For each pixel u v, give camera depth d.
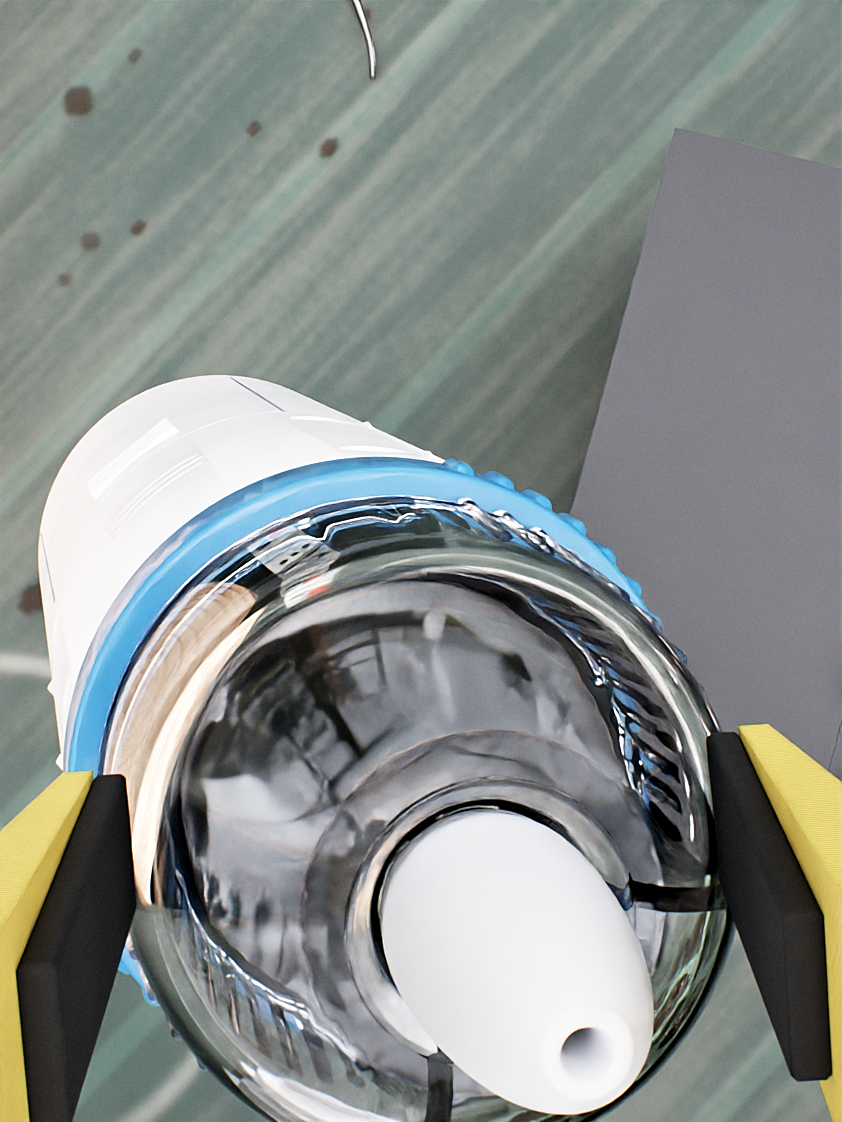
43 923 0.132
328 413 0.235
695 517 0.331
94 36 0.424
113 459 0.241
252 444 0.207
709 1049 0.404
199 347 0.419
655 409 0.333
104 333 0.420
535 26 0.419
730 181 0.334
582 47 0.418
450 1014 0.133
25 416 0.420
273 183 0.420
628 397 0.333
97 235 0.421
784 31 0.416
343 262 0.418
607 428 0.333
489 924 0.134
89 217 0.422
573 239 0.416
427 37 0.420
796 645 0.329
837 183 0.333
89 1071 0.411
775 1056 0.404
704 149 0.335
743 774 0.148
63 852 0.144
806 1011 0.126
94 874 0.141
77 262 0.421
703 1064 0.404
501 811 0.150
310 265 0.419
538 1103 0.129
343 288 0.418
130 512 0.209
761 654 0.329
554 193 0.417
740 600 0.330
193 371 0.418
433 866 0.143
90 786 0.156
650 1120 0.404
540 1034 0.127
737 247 0.334
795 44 0.416
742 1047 0.404
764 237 0.333
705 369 0.333
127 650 0.178
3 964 0.123
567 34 0.419
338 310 0.418
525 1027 0.128
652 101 0.417
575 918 0.133
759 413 0.332
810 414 0.331
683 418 0.332
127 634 0.178
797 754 0.148
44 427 0.419
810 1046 0.127
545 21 0.419
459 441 0.415
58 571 0.234
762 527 0.330
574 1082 0.127
